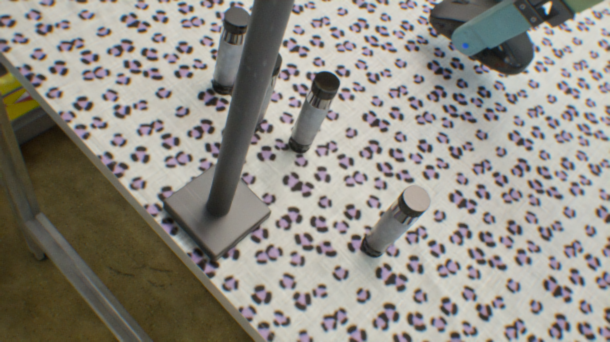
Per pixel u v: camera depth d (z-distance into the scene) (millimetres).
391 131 525
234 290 417
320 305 426
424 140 529
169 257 1330
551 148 561
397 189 494
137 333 1021
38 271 1246
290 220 455
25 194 1014
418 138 528
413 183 502
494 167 532
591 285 492
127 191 440
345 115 522
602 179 557
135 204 444
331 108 522
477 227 494
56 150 1396
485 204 509
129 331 1028
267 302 418
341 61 553
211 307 1295
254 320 409
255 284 423
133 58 498
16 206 1011
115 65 490
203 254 425
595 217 531
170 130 471
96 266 1281
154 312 1261
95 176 1387
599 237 520
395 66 567
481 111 564
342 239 458
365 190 486
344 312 428
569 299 480
